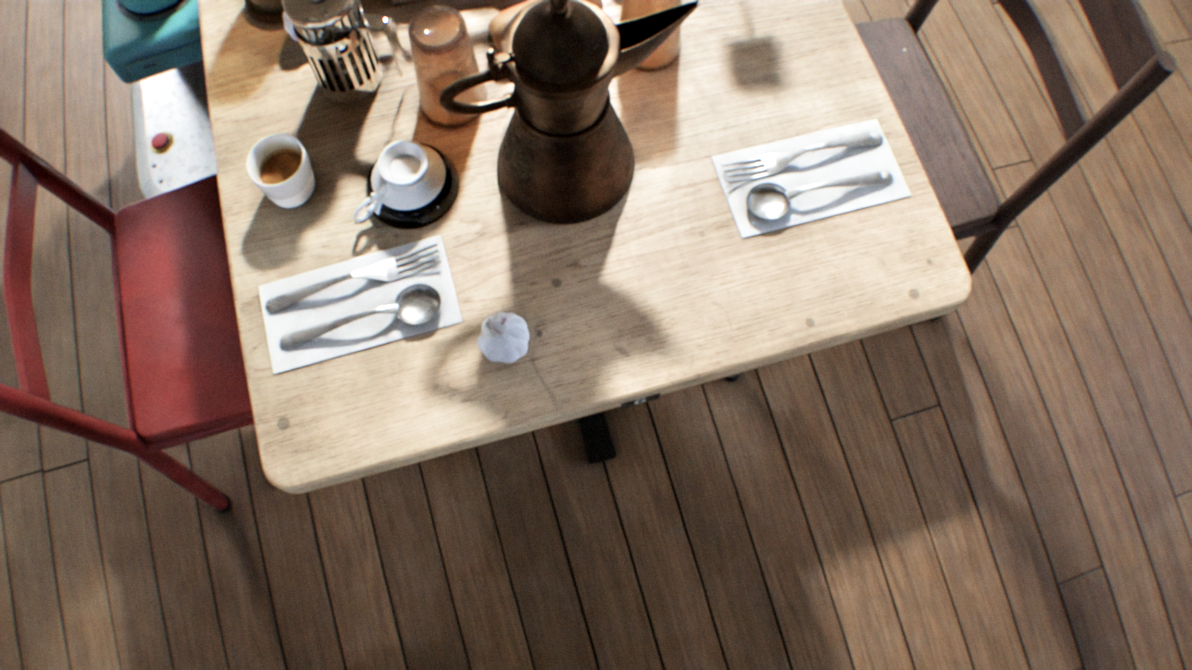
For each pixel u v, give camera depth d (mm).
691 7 749
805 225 916
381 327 890
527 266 908
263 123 964
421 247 914
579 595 1545
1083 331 1664
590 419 1602
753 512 1579
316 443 859
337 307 897
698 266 905
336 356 883
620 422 1630
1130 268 1702
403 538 1576
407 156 900
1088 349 1653
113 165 1809
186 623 1536
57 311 1714
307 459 855
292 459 855
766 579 1545
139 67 1202
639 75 971
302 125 962
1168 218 1735
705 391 1643
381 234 921
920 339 1665
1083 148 1052
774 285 898
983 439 1607
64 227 1769
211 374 1186
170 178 1517
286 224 927
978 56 1854
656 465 1606
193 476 1392
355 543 1575
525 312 894
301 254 917
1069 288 1691
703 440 1618
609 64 734
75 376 1673
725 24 990
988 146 1785
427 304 894
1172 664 1474
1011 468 1590
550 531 1576
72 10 1941
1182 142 1790
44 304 1719
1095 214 1738
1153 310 1675
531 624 1530
